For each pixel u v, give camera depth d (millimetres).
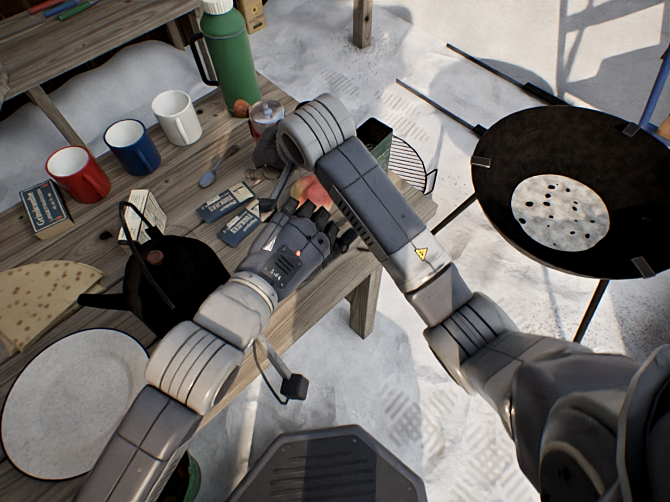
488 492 1209
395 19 2363
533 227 1235
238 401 1340
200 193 849
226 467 1247
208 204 818
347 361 1400
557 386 237
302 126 433
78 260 774
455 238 1636
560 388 236
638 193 1250
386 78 2115
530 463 250
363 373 1380
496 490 1211
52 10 1628
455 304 467
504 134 1296
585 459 174
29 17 1637
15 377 669
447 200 1729
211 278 629
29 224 816
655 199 1210
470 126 1917
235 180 865
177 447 364
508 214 1256
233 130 944
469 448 1266
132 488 351
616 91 1845
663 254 1084
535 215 1256
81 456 599
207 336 388
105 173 846
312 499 988
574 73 1920
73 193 805
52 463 594
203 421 645
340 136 448
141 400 366
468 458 1252
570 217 1250
